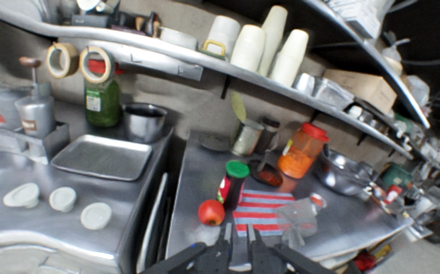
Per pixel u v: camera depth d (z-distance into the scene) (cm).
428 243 175.9
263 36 37.9
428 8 39.0
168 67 38.6
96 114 54.3
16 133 25.7
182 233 32.8
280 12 40.7
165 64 38.1
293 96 46.7
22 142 28.9
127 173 42.5
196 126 86.2
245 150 74.9
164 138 68.3
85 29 28.4
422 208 153.8
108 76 34.4
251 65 40.5
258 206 48.2
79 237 22.9
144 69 66.9
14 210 19.0
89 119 55.1
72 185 31.7
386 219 64.1
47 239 18.7
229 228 14.3
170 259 9.1
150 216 44.3
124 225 29.5
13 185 22.1
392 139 76.5
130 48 34.6
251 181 60.3
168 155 93.5
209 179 53.2
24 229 17.6
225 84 76.0
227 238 12.3
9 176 23.1
